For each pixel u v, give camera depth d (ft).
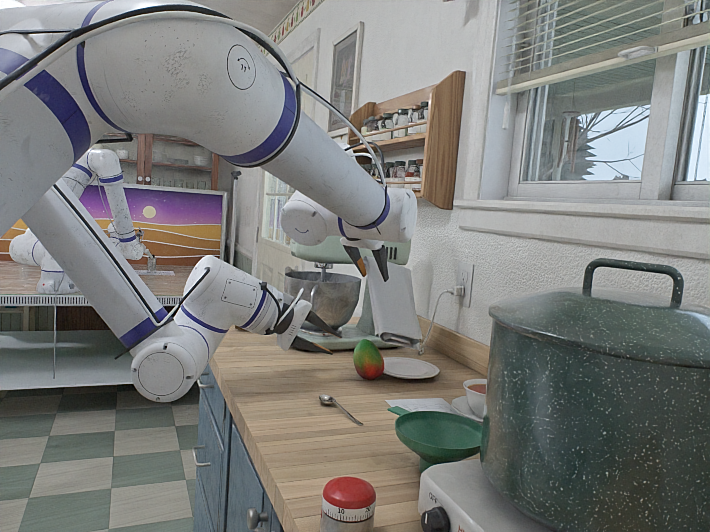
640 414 1.579
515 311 1.920
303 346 3.747
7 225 1.503
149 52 1.480
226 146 1.793
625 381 1.585
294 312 3.650
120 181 10.416
